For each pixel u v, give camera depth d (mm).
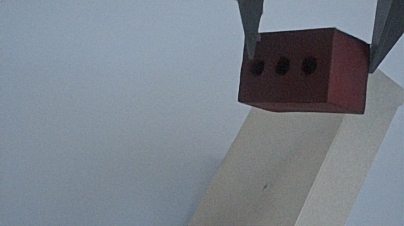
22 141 637
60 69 658
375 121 549
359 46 439
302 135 587
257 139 668
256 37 437
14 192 633
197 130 760
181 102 746
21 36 634
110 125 693
